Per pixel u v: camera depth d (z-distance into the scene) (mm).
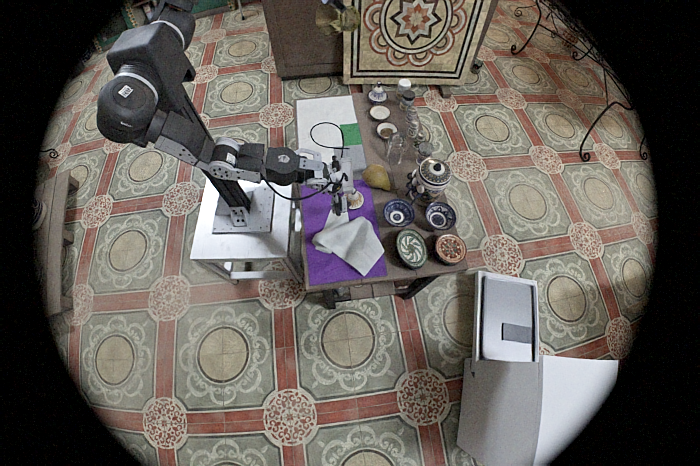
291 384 1302
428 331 1410
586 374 740
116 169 1857
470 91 2194
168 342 1372
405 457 1162
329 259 825
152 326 1404
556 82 2305
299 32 1856
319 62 2099
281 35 1858
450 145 1938
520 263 1565
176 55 552
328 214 889
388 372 1327
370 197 917
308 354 1363
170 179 1812
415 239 815
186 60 595
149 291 1486
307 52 2008
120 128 450
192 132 548
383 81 2124
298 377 1316
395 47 1894
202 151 573
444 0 1614
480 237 1636
